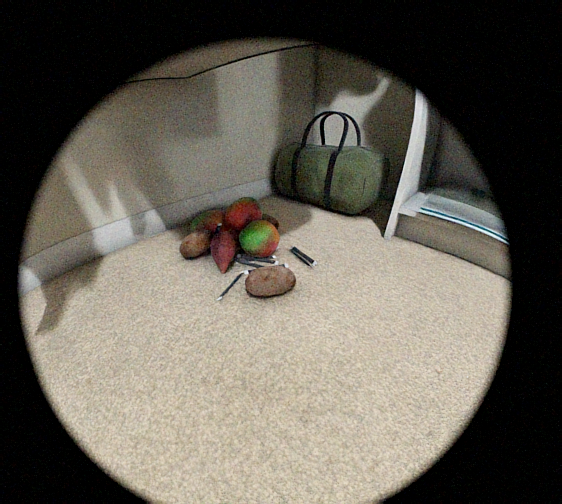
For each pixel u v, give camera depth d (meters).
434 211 0.537
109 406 0.275
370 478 0.207
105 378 0.309
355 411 0.271
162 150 0.629
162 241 0.679
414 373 0.309
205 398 0.290
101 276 0.531
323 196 0.831
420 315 0.404
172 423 0.262
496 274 0.510
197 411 0.276
